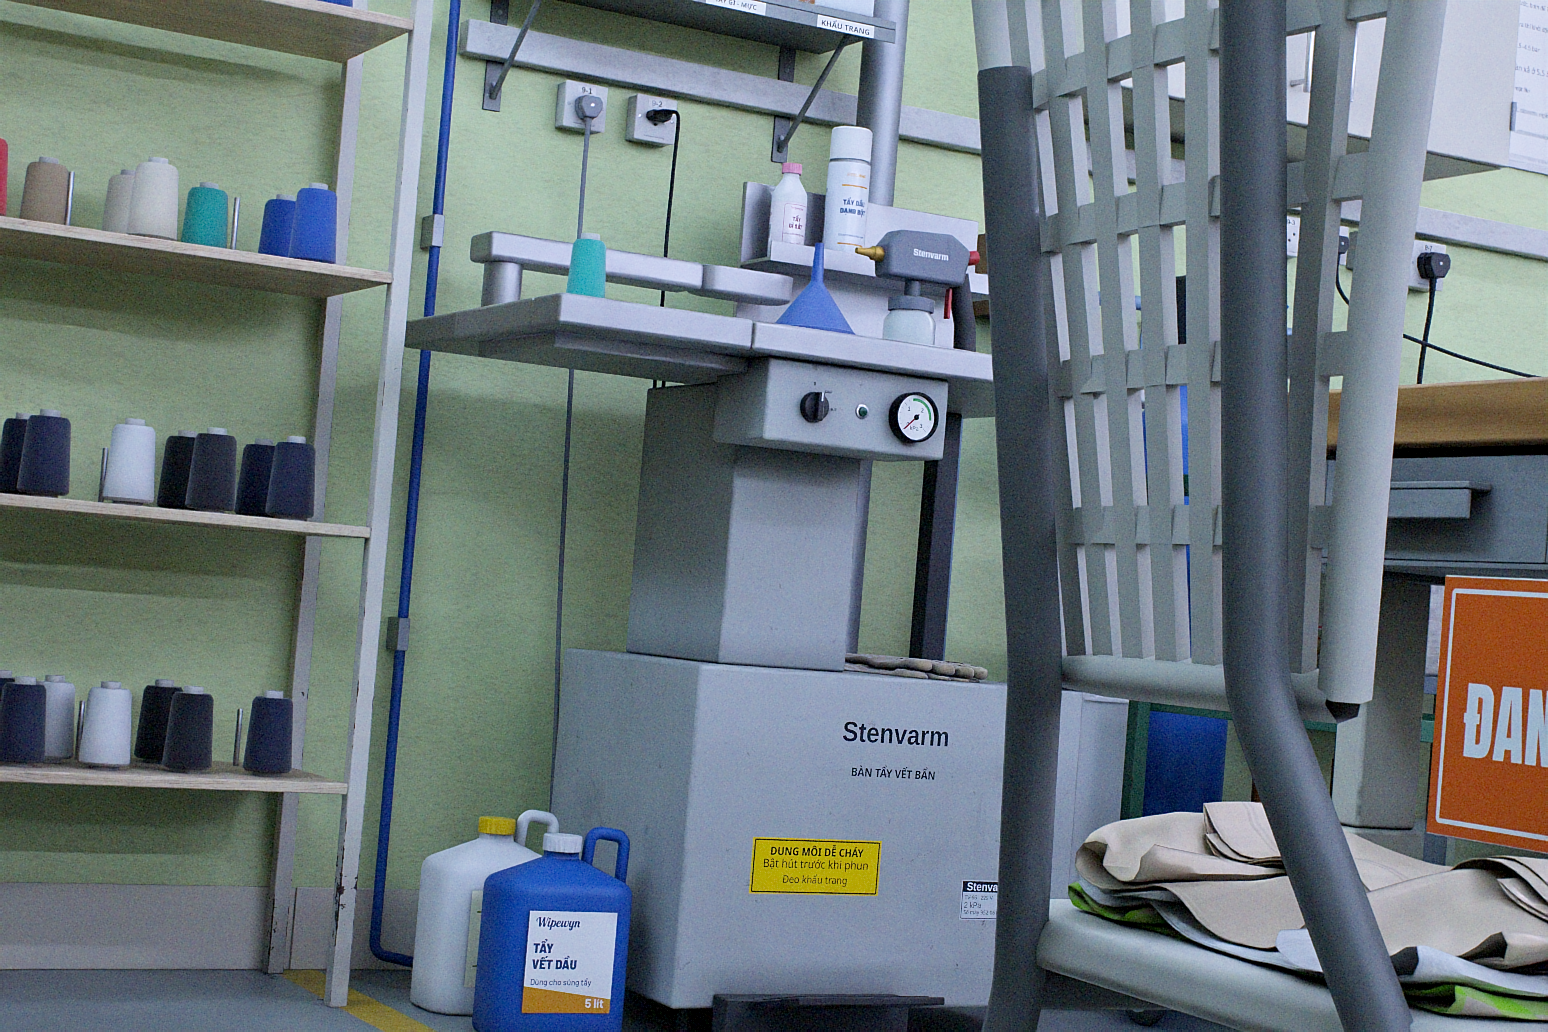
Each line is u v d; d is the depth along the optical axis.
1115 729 3.930
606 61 3.880
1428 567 1.581
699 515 3.515
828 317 3.342
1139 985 0.946
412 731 3.775
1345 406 0.821
